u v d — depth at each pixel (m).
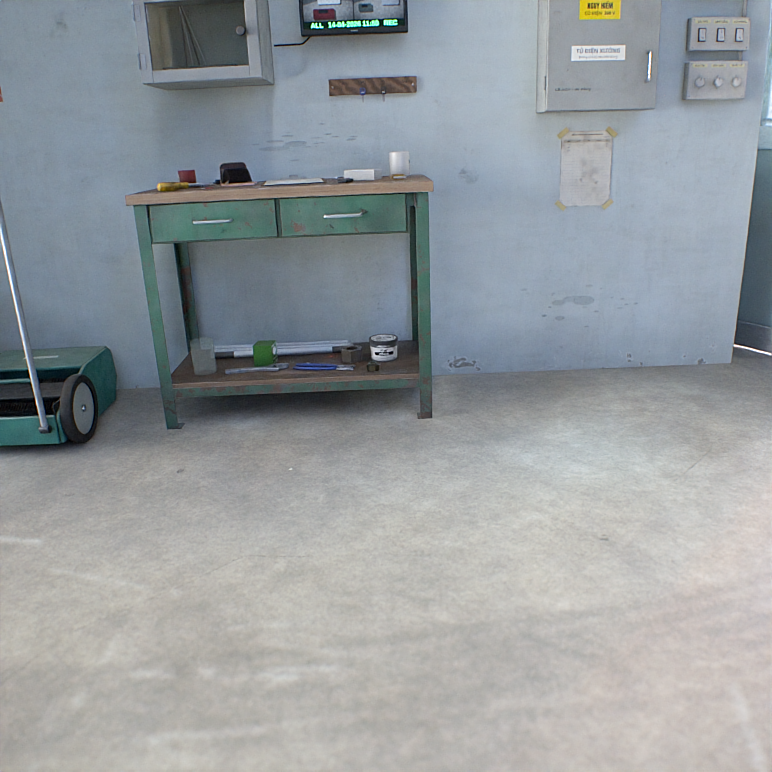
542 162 2.744
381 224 2.324
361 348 2.691
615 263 2.889
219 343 2.968
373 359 2.685
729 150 2.740
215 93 2.627
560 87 2.495
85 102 2.624
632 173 2.765
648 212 2.819
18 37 2.536
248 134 2.682
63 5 2.503
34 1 2.495
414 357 2.709
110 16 2.522
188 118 2.655
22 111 2.627
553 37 2.436
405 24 2.493
